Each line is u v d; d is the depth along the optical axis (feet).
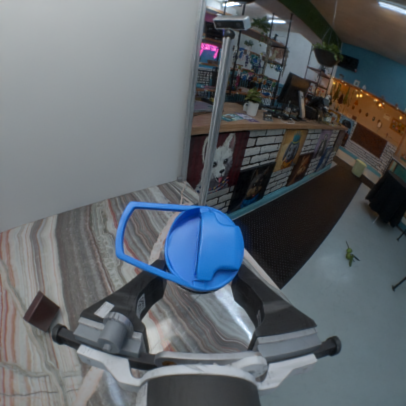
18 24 0.573
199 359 0.186
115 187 2.079
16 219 1.436
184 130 2.165
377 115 15.267
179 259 0.473
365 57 9.609
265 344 0.243
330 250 5.057
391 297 3.363
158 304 1.272
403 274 4.007
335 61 4.413
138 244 1.686
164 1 1.123
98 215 1.879
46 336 0.825
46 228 1.585
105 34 1.086
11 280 1.025
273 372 0.196
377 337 2.489
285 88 4.680
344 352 2.469
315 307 3.543
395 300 3.231
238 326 1.192
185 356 0.190
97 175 1.852
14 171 1.214
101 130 1.606
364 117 17.094
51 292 1.109
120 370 0.191
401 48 4.845
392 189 5.429
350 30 7.752
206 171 1.793
